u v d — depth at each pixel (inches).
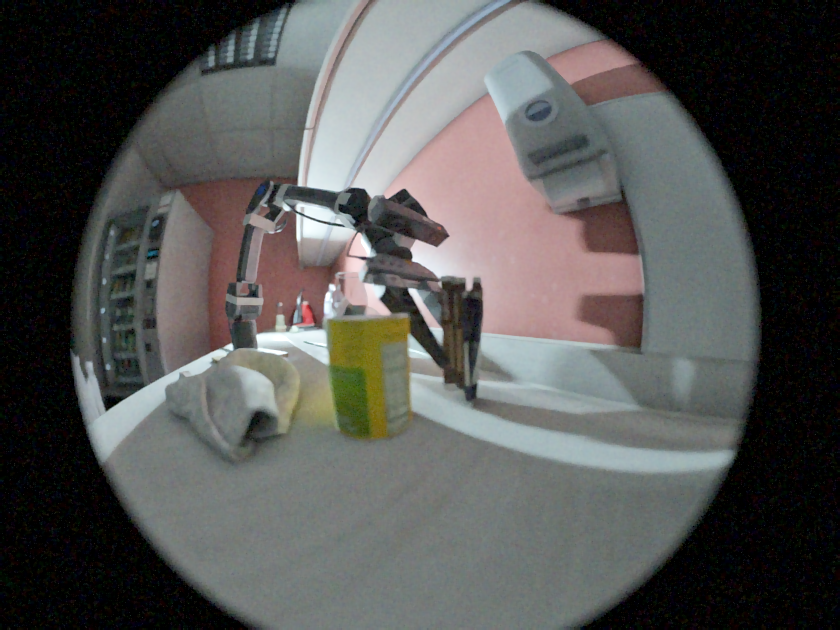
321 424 6.29
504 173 9.82
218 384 4.81
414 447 5.27
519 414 6.60
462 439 5.54
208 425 3.09
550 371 8.34
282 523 2.05
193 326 35.92
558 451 4.06
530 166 5.14
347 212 11.09
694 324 2.32
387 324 5.55
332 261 64.20
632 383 4.76
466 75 6.85
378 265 8.82
